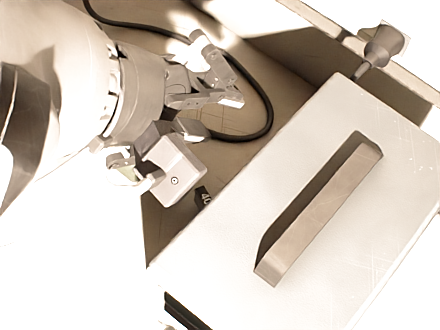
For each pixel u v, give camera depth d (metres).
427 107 0.627
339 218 0.462
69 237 0.610
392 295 0.609
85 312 0.574
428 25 0.565
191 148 0.673
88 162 0.395
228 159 0.670
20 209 0.620
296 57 0.713
